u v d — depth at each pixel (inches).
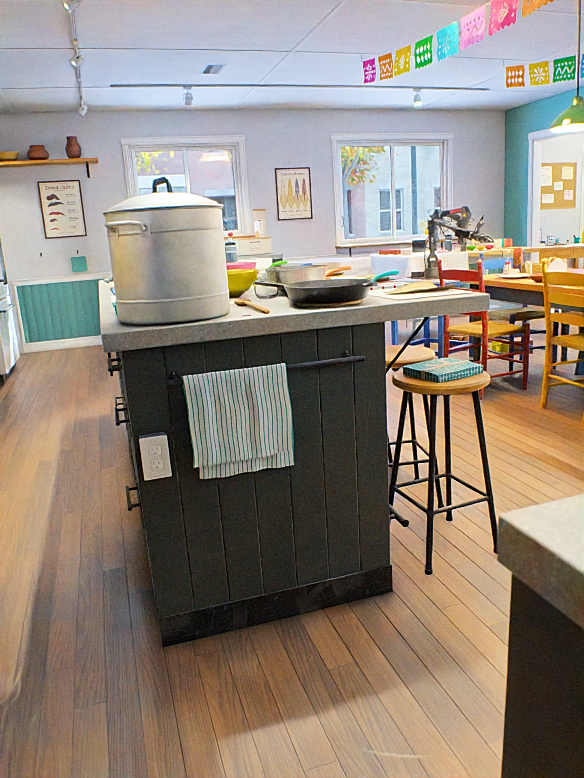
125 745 55.89
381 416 71.72
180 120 274.68
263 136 287.43
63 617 76.34
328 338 67.50
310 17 164.81
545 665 19.56
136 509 106.60
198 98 253.95
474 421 142.18
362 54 203.17
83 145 264.81
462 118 315.92
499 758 51.93
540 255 323.77
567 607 18.07
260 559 71.12
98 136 265.83
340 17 166.18
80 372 225.55
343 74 229.31
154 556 66.94
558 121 151.36
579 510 20.82
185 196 61.25
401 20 171.29
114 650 69.54
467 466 116.27
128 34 168.37
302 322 64.71
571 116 148.89
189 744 55.67
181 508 66.73
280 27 171.58
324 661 65.79
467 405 154.91
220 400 62.17
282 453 66.92
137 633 72.44
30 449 141.98
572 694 18.41
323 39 185.04
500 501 100.83
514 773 22.09
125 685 63.80
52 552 93.06
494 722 55.89
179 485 66.10
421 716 57.29
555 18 174.80
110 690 63.16
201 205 60.26
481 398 159.09
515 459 118.07
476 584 78.06
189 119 275.75
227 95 252.13
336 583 74.84
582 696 17.97
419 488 107.98
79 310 279.27
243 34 175.64
